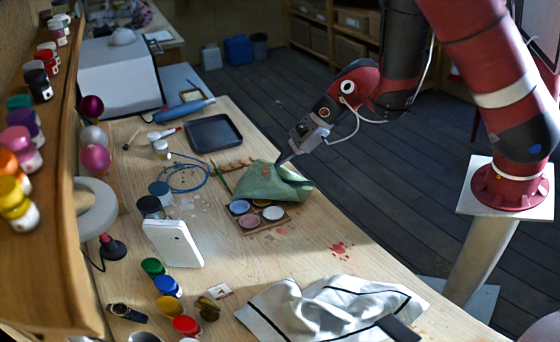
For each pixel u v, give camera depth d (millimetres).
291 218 772
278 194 805
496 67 452
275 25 4270
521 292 1041
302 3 3912
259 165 874
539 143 474
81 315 145
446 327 429
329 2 3374
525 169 682
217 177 941
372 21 2987
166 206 810
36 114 417
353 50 3243
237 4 3981
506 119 475
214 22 3900
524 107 460
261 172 847
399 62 676
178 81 1715
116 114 1340
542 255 1225
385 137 2468
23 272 174
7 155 273
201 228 741
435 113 2721
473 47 456
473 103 2780
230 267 625
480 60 457
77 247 237
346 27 3321
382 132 2533
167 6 3605
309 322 445
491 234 769
